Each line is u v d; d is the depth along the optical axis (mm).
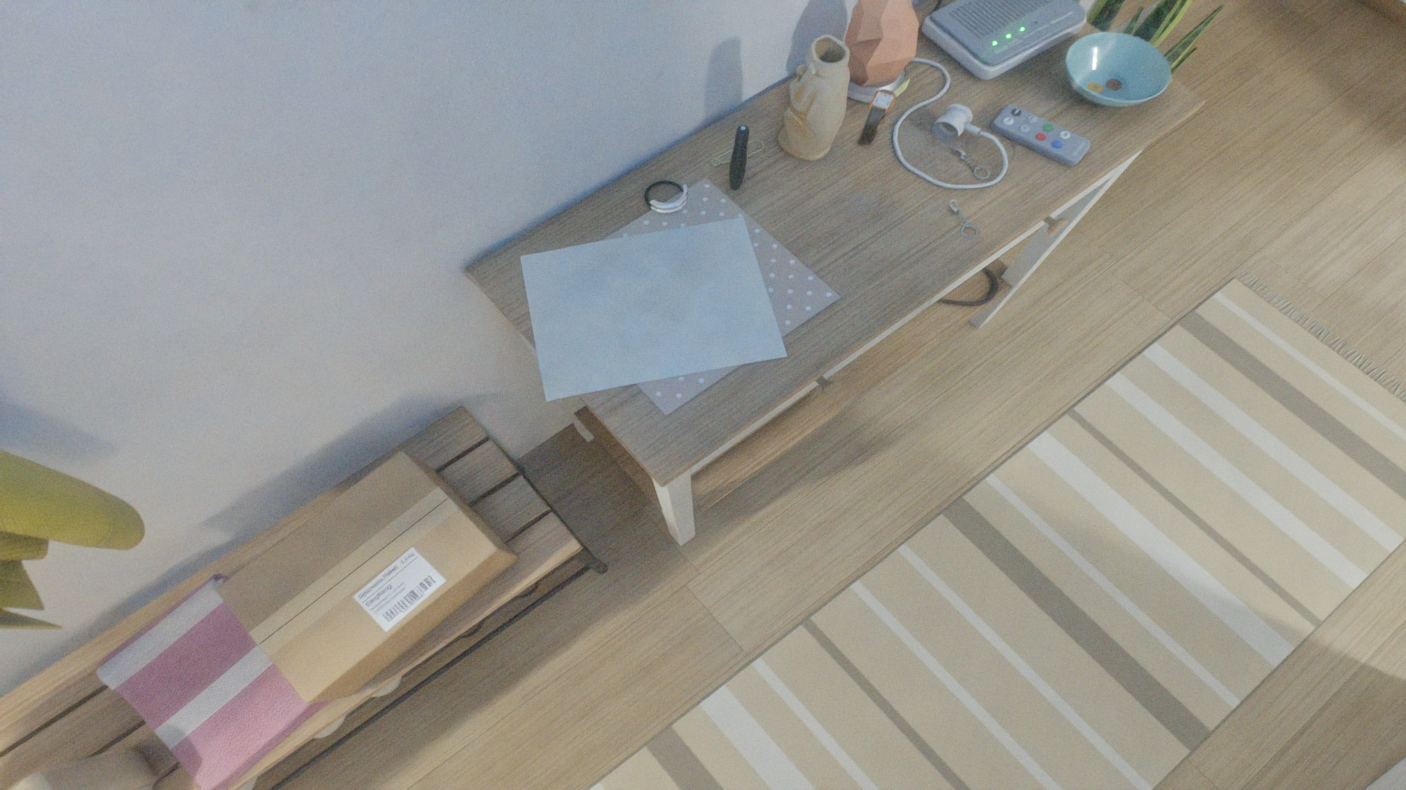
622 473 1653
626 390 878
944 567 1564
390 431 1196
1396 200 1914
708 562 1577
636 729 1454
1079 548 1576
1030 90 1049
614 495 1634
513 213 937
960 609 1531
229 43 551
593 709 1469
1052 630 1513
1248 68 2089
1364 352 1750
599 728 1455
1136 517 1600
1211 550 1572
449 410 1267
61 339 667
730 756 1430
